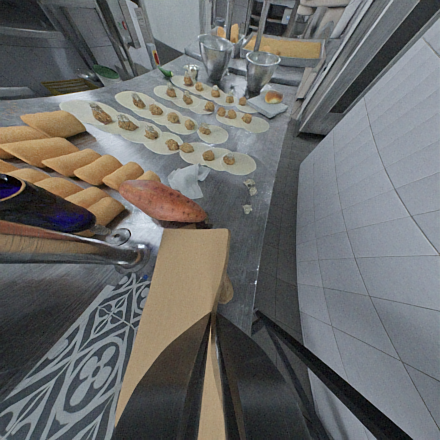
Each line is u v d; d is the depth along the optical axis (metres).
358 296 0.661
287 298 0.945
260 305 0.902
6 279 0.222
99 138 0.416
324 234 0.935
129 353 0.182
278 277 1.012
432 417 0.502
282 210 1.391
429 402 0.505
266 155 0.476
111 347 0.184
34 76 1.530
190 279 0.156
